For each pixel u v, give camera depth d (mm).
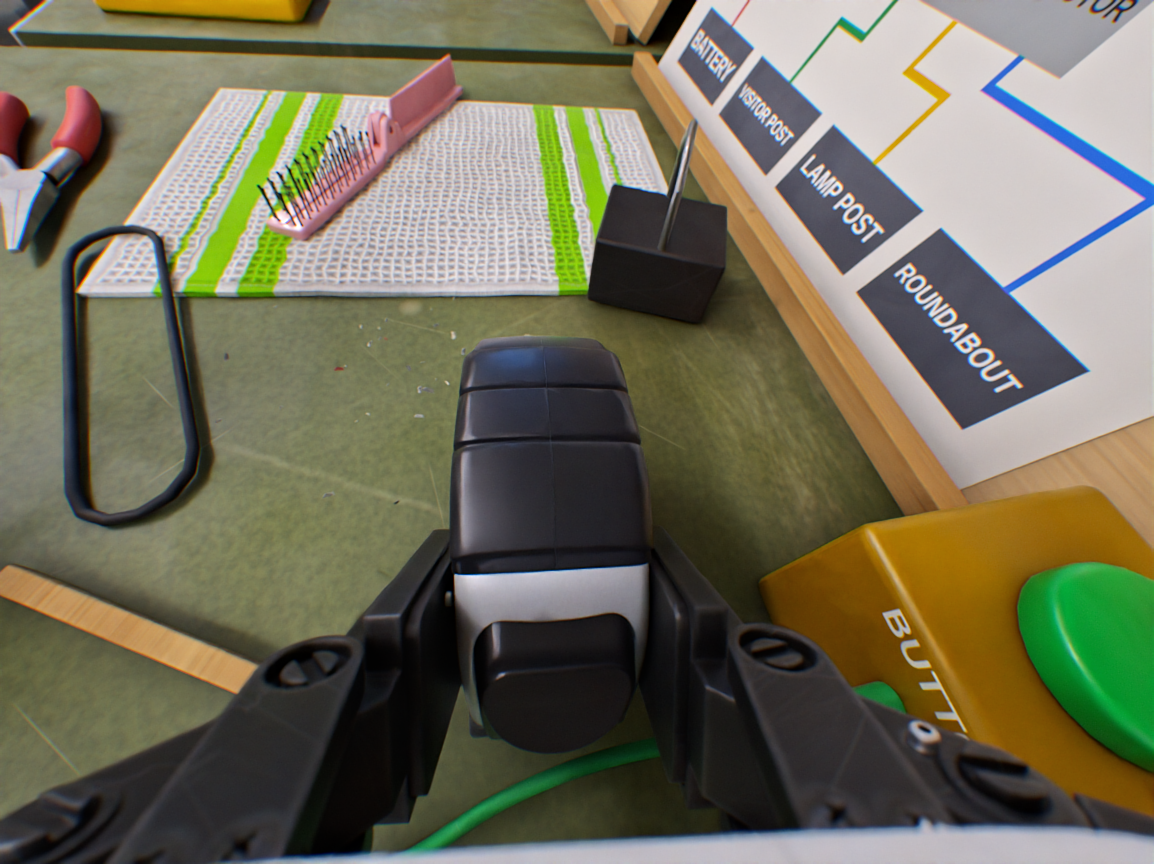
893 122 215
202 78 314
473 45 391
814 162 247
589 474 75
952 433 179
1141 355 141
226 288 203
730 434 188
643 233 195
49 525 144
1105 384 147
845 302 222
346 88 326
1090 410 149
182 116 284
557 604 72
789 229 254
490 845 112
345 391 182
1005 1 184
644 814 118
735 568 157
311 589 140
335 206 237
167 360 182
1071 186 160
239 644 131
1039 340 162
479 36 404
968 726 83
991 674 86
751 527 166
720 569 156
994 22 187
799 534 166
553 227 251
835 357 198
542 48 402
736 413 194
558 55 405
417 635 61
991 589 96
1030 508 108
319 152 271
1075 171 160
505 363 91
